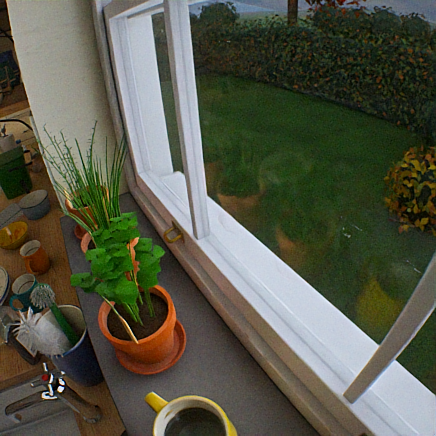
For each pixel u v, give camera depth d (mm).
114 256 353
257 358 418
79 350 491
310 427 329
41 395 397
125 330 379
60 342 412
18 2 456
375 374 222
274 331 367
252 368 415
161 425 262
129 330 331
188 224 562
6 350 620
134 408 365
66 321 565
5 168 1194
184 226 558
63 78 613
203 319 497
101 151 766
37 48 540
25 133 1934
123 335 374
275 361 384
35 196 1188
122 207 800
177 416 317
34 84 580
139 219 749
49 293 508
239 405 367
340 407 282
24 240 970
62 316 556
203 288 529
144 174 742
